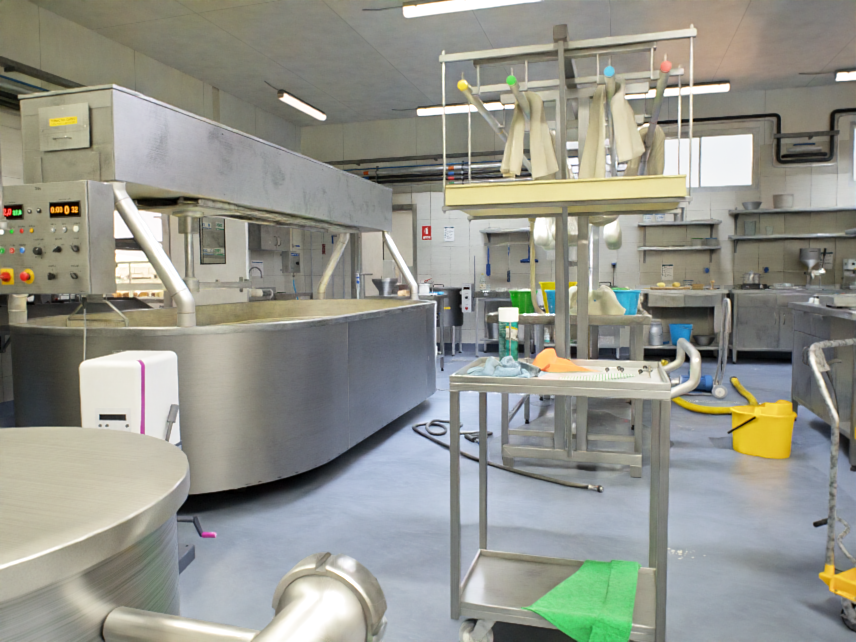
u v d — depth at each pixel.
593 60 6.980
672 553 2.533
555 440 3.601
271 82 7.679
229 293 6.912
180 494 0.536
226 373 2.890
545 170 3.181
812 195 8.030
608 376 1.815
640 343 3.579
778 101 8.072
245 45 6.438
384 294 7.234
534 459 3.860
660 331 8.145
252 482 2.978
